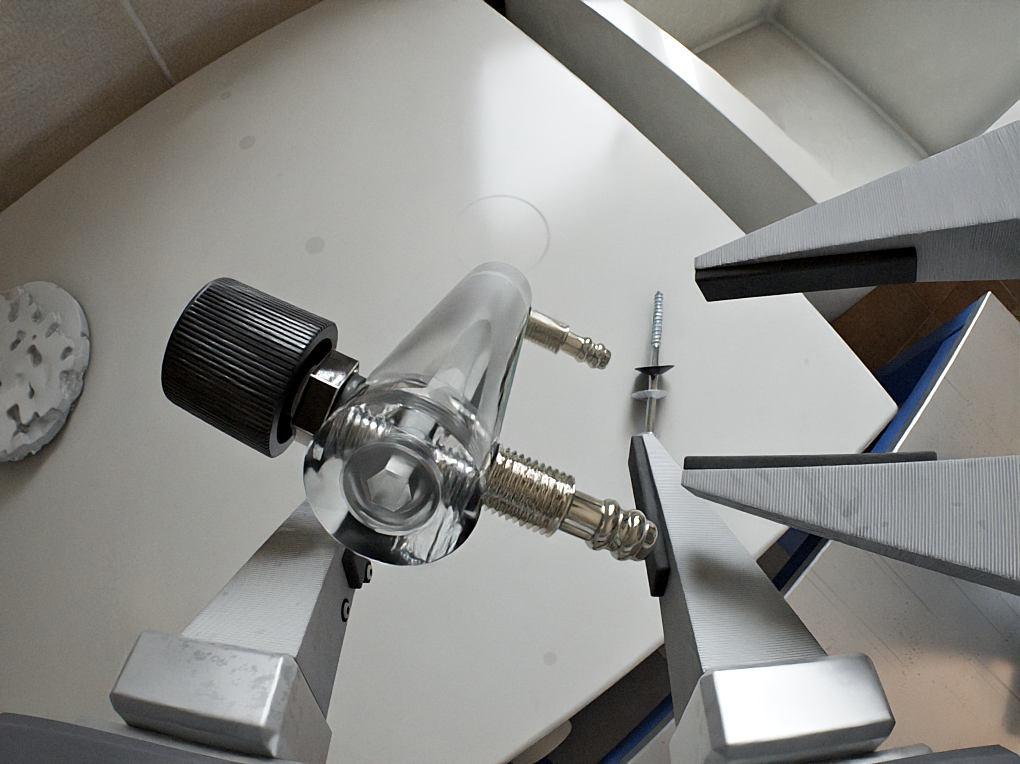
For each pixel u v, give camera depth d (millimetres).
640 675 830
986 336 397
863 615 333
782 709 56
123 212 384
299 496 322
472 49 431
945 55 642
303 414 75
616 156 397
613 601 306
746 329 357
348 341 351
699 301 362
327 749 69
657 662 837
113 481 321
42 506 314
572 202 384
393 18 445
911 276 73
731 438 335
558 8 473
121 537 310
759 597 74
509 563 312
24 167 440
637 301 361
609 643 299
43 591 296
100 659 285
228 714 55
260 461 327
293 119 408
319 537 84
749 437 335
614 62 465
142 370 344
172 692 56
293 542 83
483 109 410
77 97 430
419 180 389
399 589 307
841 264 75
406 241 374
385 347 350
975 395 381
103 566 304
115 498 318
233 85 422
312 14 449
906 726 308
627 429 336
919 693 314
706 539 84
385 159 395
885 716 53
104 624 293
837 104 792
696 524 87
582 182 389
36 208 388
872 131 777
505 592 307
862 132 775
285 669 61
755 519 320
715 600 74
